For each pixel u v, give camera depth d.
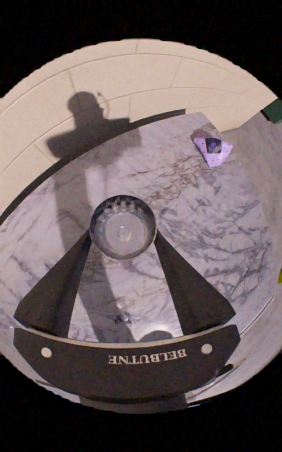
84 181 0.414
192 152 0.461
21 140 0.247
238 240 0.487
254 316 0.526
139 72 0.230
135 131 0.434
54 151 0.418
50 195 0.399
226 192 0.479
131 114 0.466
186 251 0.455
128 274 0.431
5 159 0.250
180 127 0.457
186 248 0.455
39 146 0.335
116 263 0.427
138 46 0.094
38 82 0.099
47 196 0.397
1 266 0.361
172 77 0.285
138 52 0.126
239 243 0.488
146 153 0.439
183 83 0.333
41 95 0.153
